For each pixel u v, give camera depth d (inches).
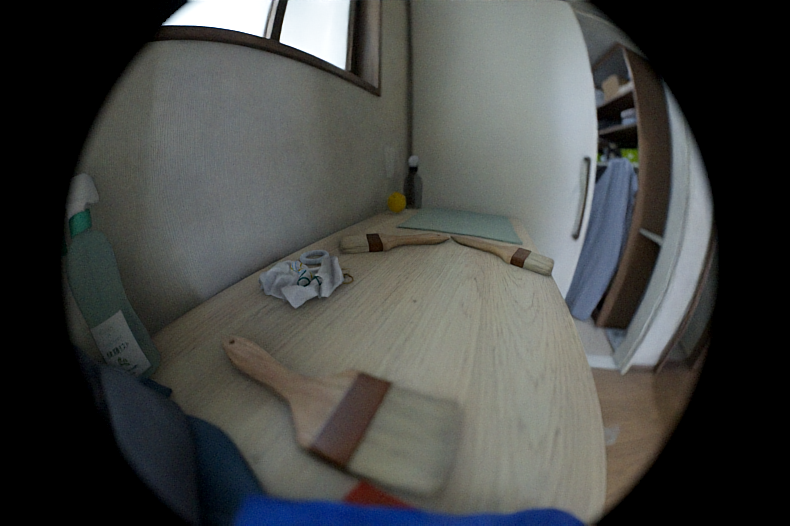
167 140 5.77
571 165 24.37
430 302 10.38
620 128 31.21
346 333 8.40
